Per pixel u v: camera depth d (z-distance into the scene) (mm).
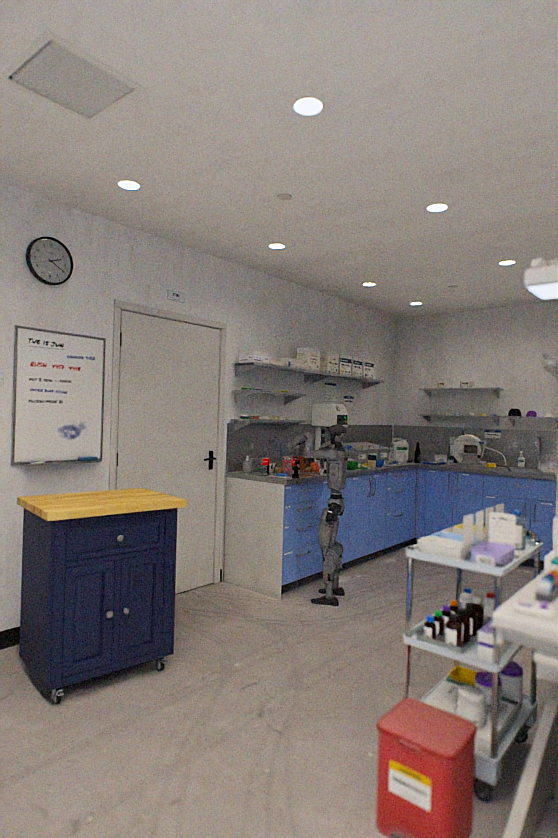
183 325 3978
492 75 1913
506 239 3626
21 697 2513
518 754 2190
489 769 1861
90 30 1744
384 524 5152
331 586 3864
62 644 2453
